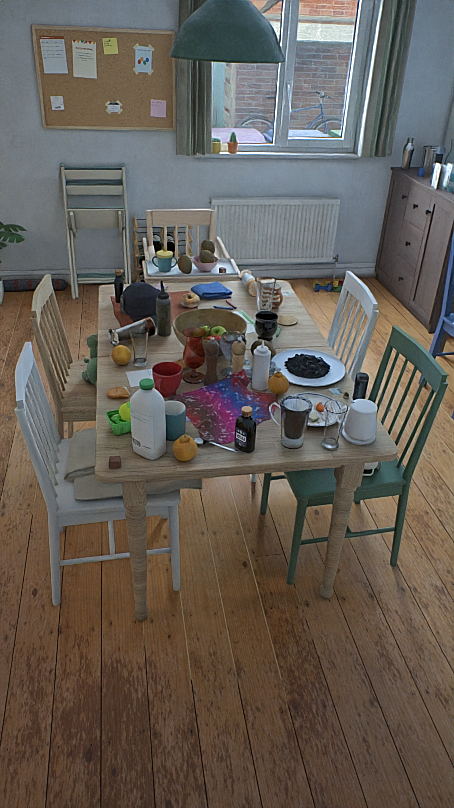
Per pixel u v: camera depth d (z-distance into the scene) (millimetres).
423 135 4595
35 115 4077
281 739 1833
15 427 3122
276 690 1965
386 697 1960
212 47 1646
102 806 1659
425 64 4326
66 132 4165
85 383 2643
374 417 1813
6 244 4447
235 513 2651
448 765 1789
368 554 2481
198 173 4461
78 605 2212
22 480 2777
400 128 4537
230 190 4568
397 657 2085
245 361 2255
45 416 2144
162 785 1710
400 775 1759
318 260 4894
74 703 1901
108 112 4133
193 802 1677
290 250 4814
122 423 1805
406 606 2268
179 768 1751
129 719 1865
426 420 2056
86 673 1988
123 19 3872
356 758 1795
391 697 1961
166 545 2477
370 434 1831
